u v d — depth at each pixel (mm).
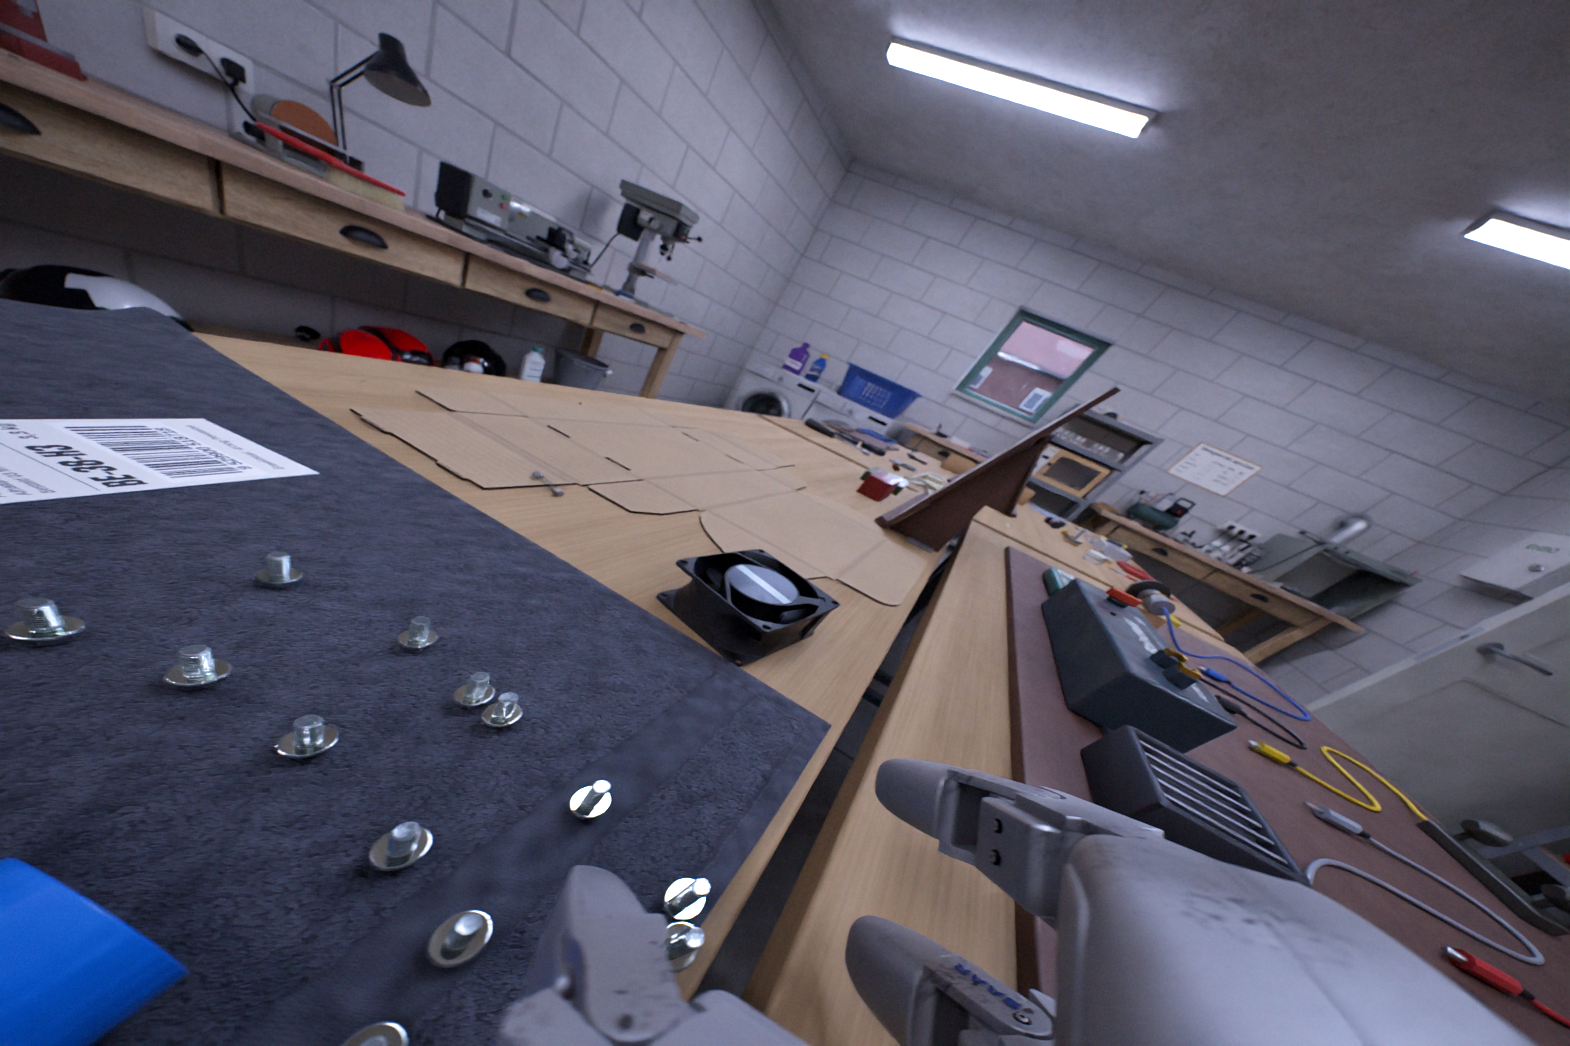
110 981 71
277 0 1179
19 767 110
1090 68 1688
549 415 497
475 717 165
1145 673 325
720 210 2669
